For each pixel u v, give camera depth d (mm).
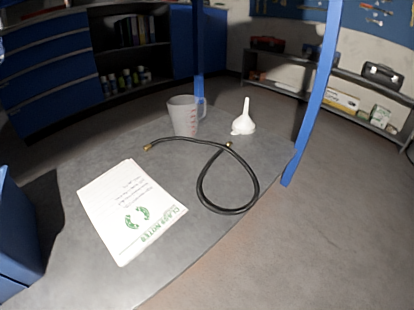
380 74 862
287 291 376
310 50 1213
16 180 649
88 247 290
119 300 214
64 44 847
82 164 514
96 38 1312
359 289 319
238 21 1783
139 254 299
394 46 774
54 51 814
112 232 329
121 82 1432
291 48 1525
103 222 347
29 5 2255
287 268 437
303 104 1556
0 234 139
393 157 873
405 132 886
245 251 499
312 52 1213
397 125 1017
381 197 613
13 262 139
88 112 1292
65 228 315
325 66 398
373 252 410
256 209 635
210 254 492
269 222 585
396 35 707
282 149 598
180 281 415
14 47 560
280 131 1112
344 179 740
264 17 1538
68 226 321
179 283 410
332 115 1389
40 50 727
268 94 1730
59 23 736
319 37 1256
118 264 273
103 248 296
